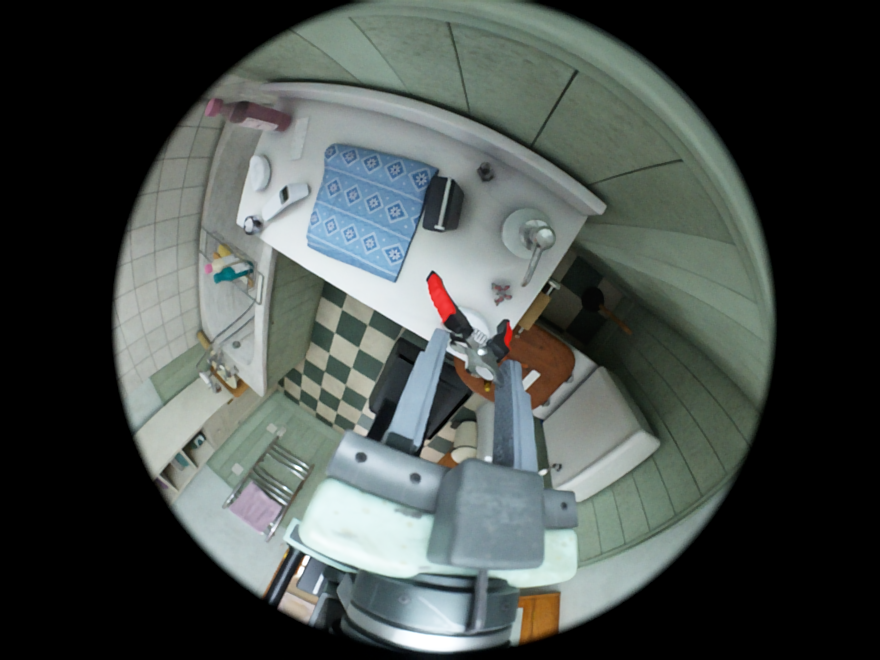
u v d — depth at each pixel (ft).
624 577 0.838
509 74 0.382
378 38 0.334
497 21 0.168
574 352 2.761
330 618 0.252
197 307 3.118
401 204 1.200
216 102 0.447
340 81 0.751
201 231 2.428
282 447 5.037
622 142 0.392
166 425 2.193
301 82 0.728
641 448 1.604
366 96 0.777
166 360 2.469
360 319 4.672
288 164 1.190
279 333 3.534
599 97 0.287
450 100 0.715
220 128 1.627
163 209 1.460
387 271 1.366
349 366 5.243
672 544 0.704
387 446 0.261
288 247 1.445
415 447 0.317
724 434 0.896
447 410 4.061
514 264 1.259
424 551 0.167
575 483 1.927
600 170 0.634
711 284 0.571
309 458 5.273
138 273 1.380
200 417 3.009
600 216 1.105
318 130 1.074
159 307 2.061
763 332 0.306
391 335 4.689
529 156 0.816
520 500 0.187
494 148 0.880
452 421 5.371
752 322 0.371
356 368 5.223
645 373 2.389
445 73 0.498
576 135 0.521
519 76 0.373
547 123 0.557
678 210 0.441
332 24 0.238
